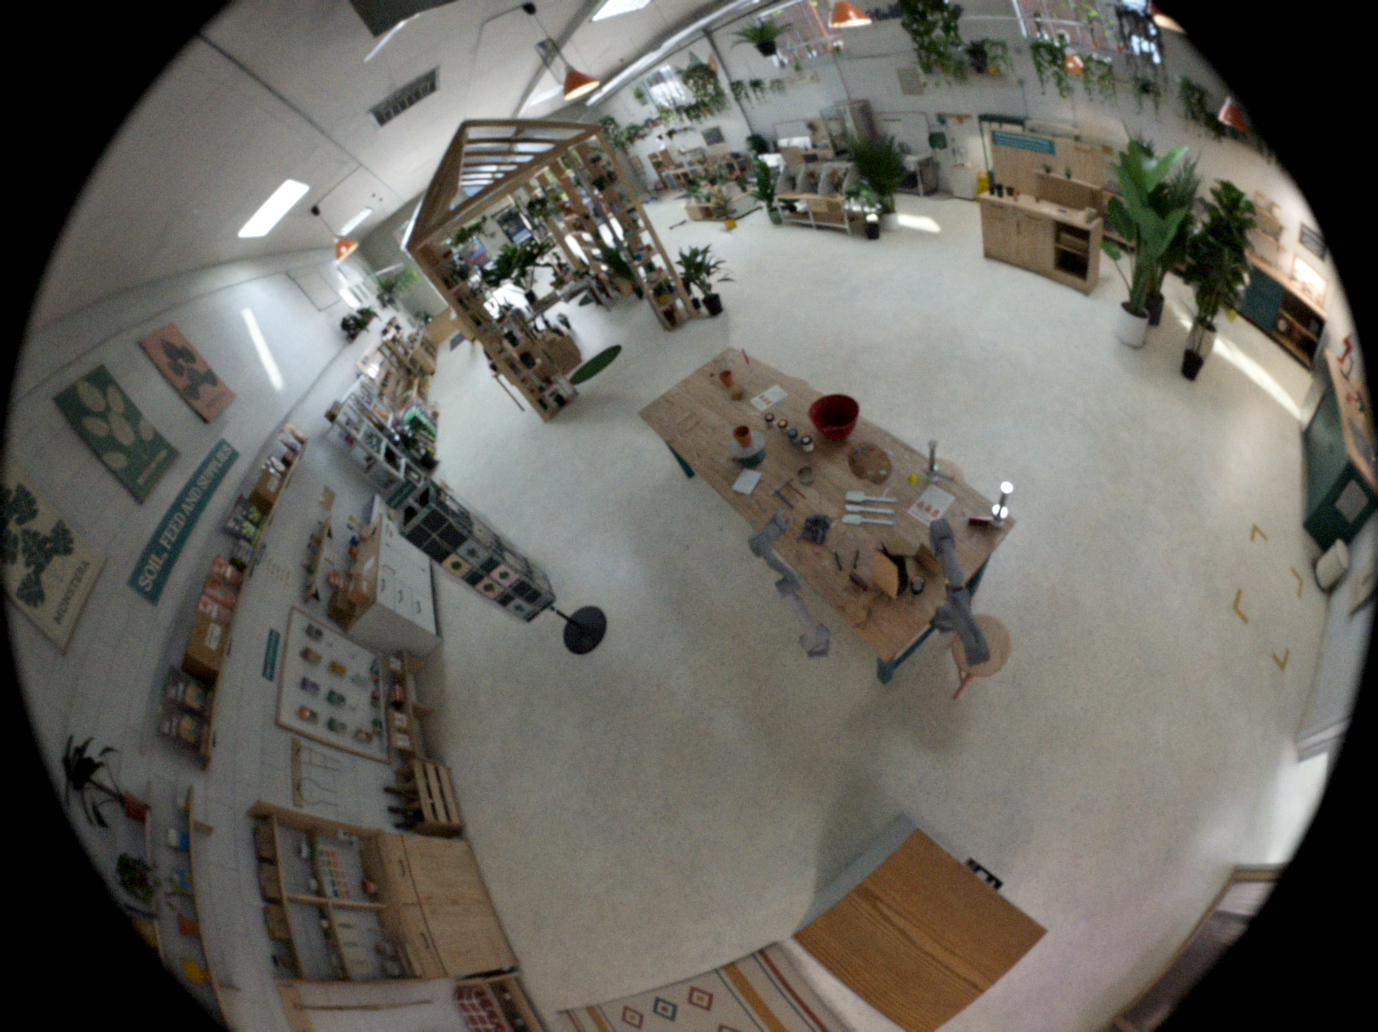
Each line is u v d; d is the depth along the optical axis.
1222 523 1.320
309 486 3.648
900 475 1.958
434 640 3.692
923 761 1.777
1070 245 2.732
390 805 2.234
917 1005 0.616
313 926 0.896
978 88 3.149
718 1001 1.275
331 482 4.132
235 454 2.550
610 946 1.663
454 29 2.096
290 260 5.154
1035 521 2.180
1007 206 3.044
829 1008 1.071
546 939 1.764
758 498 2.234
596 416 4.815
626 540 3.508
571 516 3.967
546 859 2.151
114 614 0.751
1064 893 0.938
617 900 1.861
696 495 3.484
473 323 4.065
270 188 2.470
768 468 2.323
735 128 8.331
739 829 1.940
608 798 2.308
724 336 4.763
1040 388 2.654
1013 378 2.825
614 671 2.847
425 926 1.398
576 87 3.405
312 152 2.617
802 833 1.806
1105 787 1.159
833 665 2.302
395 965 1.059
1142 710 1.245
